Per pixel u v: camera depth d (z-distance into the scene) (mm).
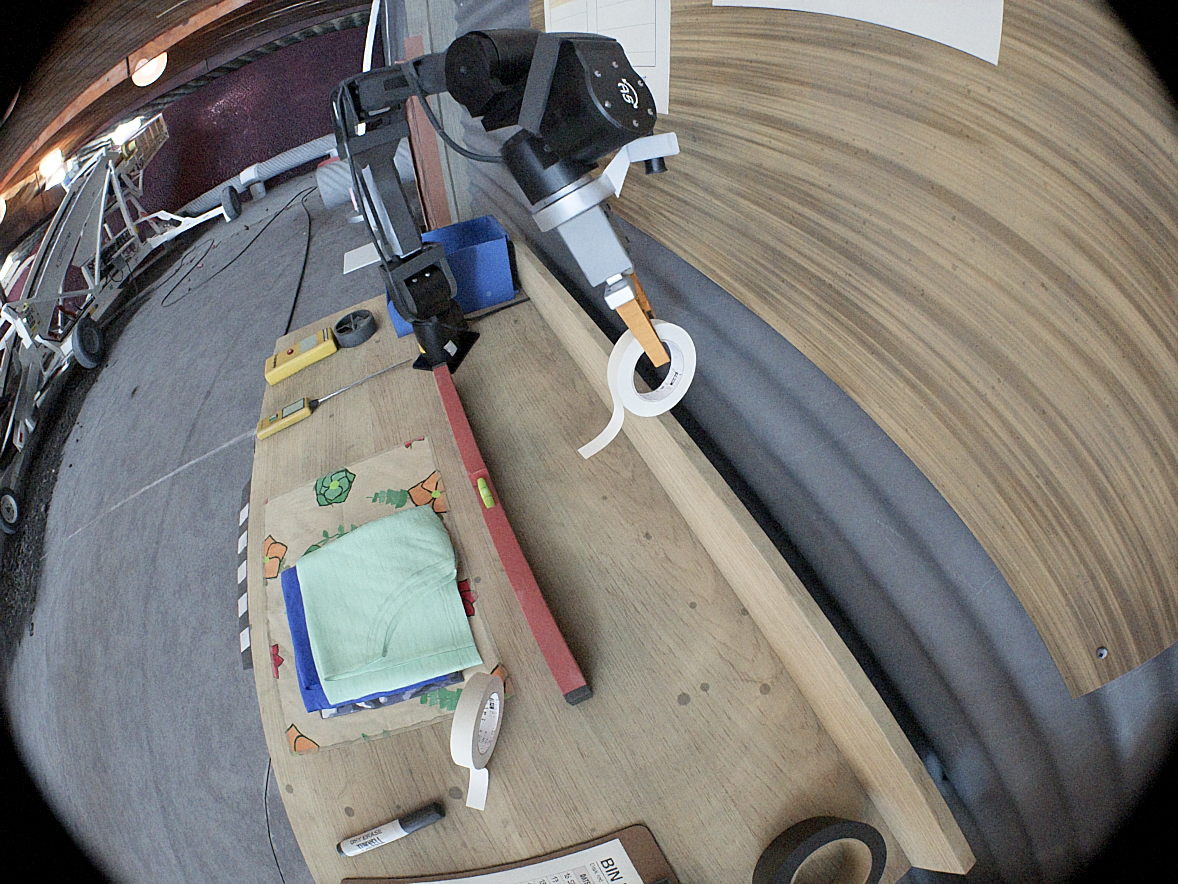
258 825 574
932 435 198
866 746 224
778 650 332
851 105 157
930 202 146
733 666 336
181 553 1237
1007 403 142
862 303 219
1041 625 124
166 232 5088
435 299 538
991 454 159
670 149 239
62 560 965
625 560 414
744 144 248
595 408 555
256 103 7350
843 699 249
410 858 202
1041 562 128
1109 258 60
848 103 158
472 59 195
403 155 2976
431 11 798
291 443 523
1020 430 137
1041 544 128
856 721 235
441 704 313
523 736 298
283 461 500
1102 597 81
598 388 558
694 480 390
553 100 197
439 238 713
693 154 301
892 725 207
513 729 302
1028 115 68
